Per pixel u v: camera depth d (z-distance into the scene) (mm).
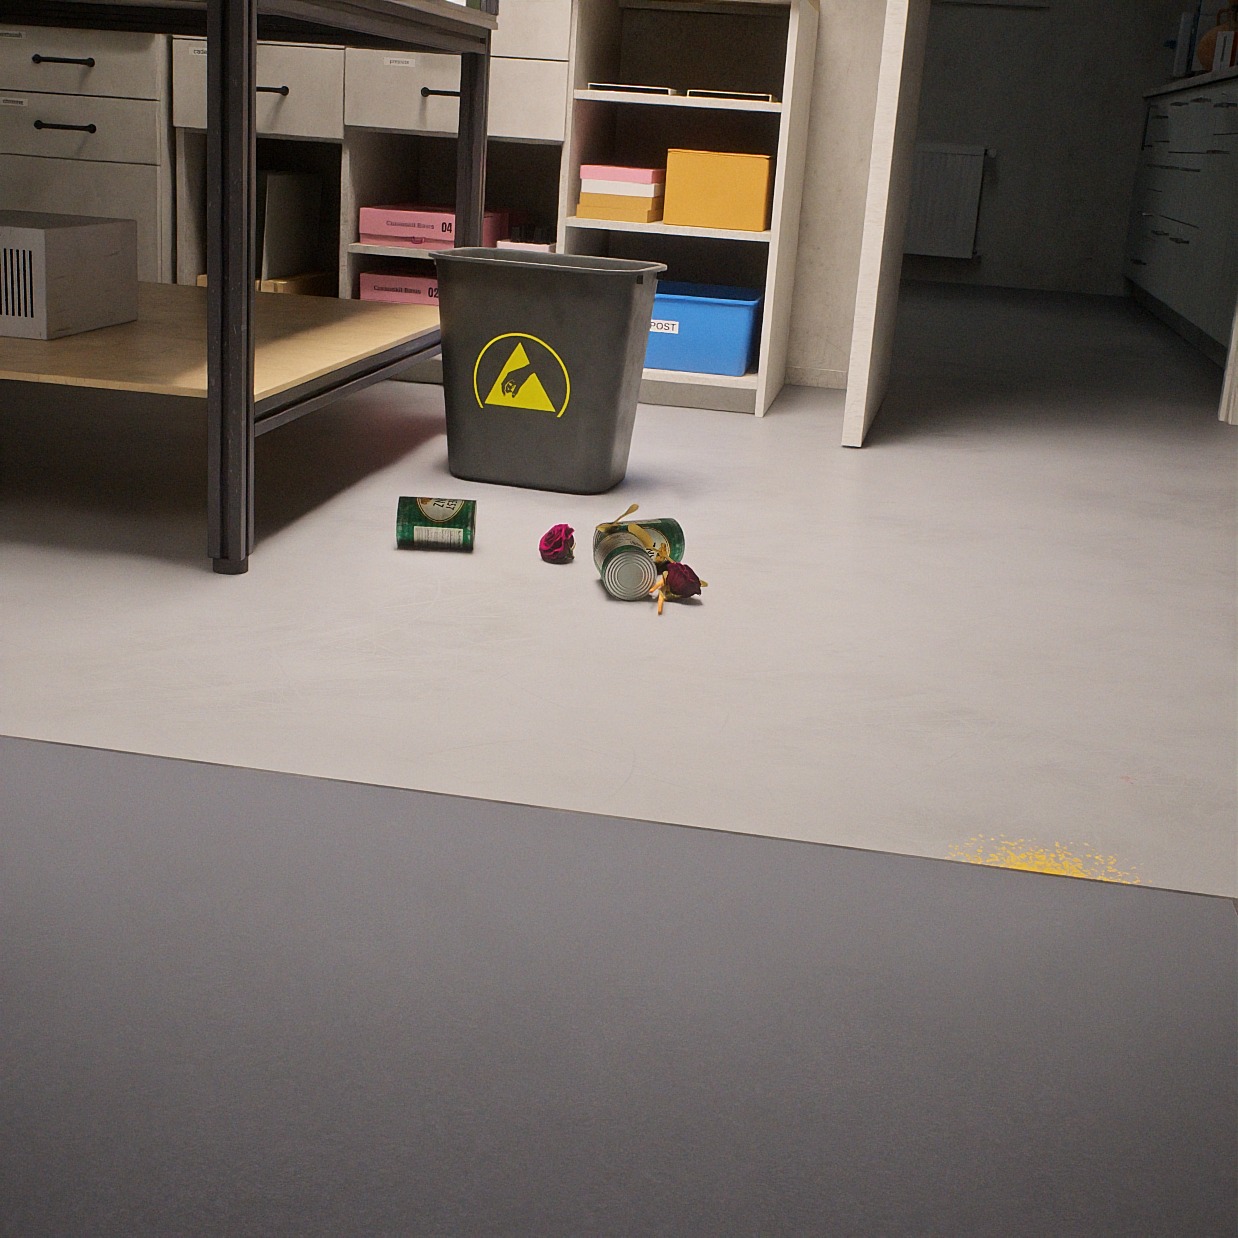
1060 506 3055
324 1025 1156
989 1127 1090
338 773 1608
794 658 2059
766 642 2116
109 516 2513
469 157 3289
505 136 3708
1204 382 4929
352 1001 1189
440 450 3172
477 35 3154
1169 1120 1112
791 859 1473
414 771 1626
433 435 3313
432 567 2356
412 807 1527
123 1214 948
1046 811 1635
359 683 1863
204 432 3187
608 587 2246
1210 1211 1019
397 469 2979
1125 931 1380
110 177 3853
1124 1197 1026
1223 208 5243
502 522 2644
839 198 4192
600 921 1334
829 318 4273
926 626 2235
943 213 7755
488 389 2856
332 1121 1048
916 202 7764
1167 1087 1152
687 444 3404
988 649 2152
